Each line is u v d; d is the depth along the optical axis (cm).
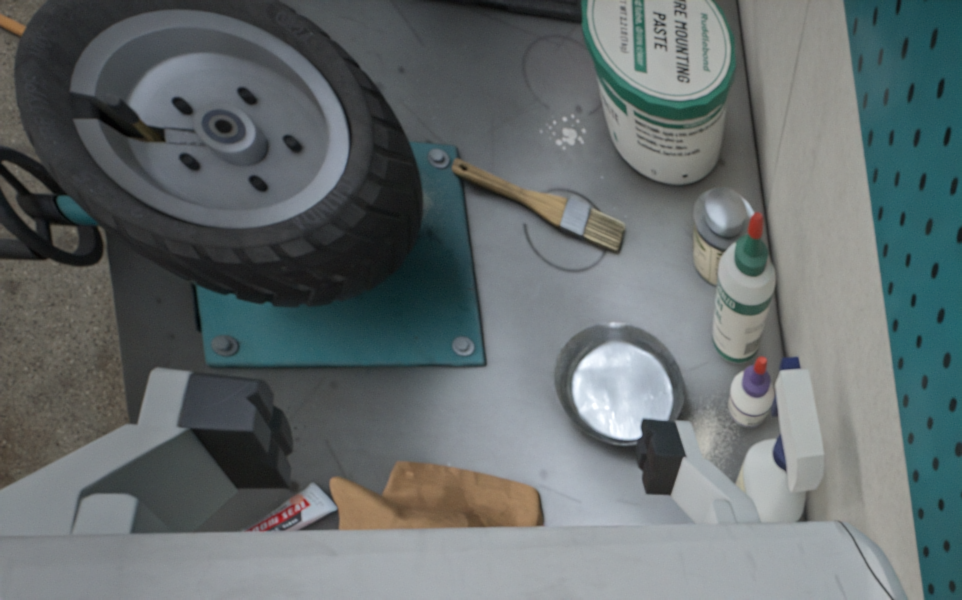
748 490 49.4
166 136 38.8
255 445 9.5
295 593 7.5
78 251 46.0
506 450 55.5
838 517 52.7
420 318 53.1
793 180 52.7
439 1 55.5
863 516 45.7
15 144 113.2
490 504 54.5
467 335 54.2
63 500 7.5
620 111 53.2
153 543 7.1
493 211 56.0
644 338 56.9
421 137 54.5
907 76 26.4
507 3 56.5
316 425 51.1
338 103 40.2
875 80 29.7
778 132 55.7
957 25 22.1
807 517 64.8
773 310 64.0
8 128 113.0
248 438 9.4
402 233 43.7
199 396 9.1
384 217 41.6
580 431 57.5
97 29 36.6
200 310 48.4
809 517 63.9
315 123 41.3
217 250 37.4
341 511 45.9
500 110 56.6
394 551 8.5
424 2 55.1
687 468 14.0
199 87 39.4
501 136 56.6
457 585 8.6
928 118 25.1
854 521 48.2
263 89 40.5
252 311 49.4
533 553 9.5
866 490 44.2
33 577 6.4
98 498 7.6
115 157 36.5
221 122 38.9
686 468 14.0
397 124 42.7
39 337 113.0
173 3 37.7
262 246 38.0
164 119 38.8
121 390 116.3
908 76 26.3
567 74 58.6
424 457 53.4
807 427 37.0
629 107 52.0
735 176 63.4
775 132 56.7
